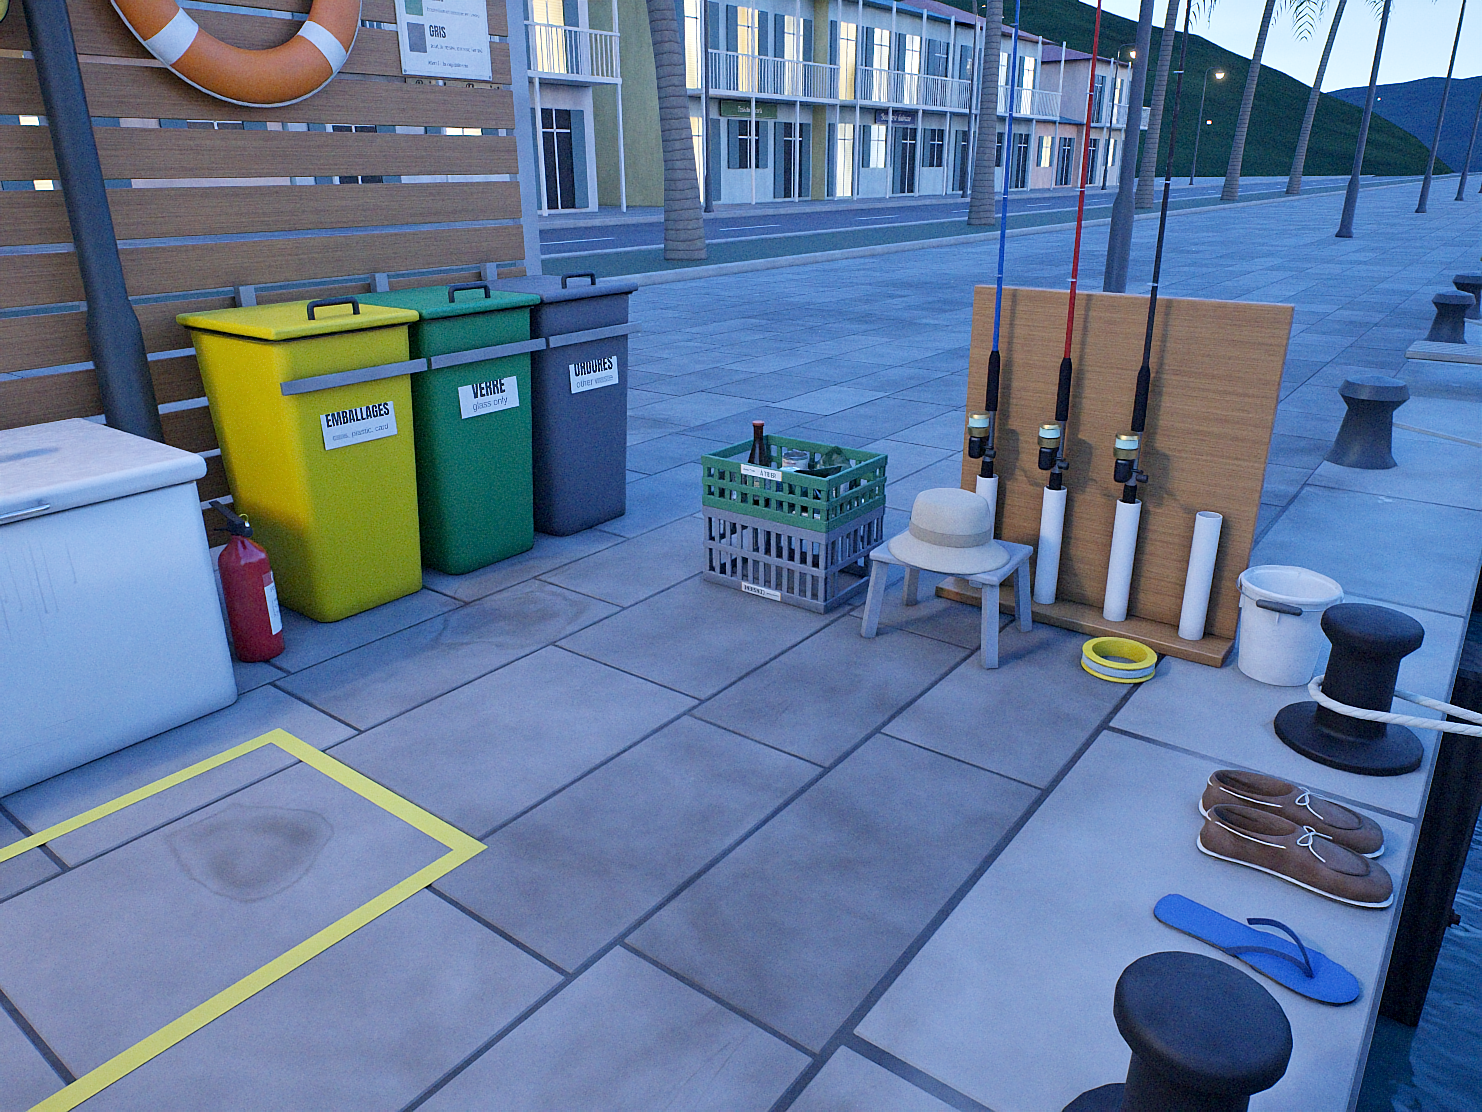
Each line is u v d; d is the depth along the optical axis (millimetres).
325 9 2624
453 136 3101
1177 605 2460
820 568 2598
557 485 3136
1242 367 2226
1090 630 2497
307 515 2485
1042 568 2584
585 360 3081
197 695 2137
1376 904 1565
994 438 2628
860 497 2662
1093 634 2495
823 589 2612
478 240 3251
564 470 3126
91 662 1955
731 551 2765
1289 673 2234
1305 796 1728
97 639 1956
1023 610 2504
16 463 1980
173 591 2052
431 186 3077
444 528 2849
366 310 2565
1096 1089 1245
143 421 2426
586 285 3079
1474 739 2464
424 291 2961
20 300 2302
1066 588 2623
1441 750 2515
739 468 2666
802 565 2630
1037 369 2507
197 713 2145
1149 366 2344
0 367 2298
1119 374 2391
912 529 2402
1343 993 1396
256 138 2641
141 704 2048
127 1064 1315
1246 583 2240
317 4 2623
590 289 3012
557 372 3004
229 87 2476
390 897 1617
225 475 2759
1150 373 2347
